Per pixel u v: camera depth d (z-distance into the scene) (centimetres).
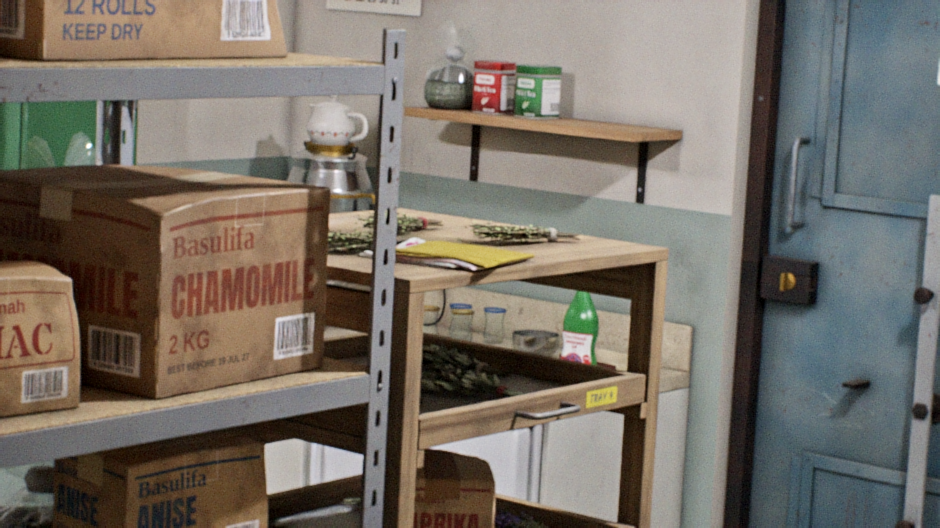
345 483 337.8
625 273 318.6
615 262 306.8
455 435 284.5
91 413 238.7
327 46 548.0
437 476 301.7
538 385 321.3
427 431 280.0
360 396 268.9
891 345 467.3
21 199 256.1
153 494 255.7
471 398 309.4
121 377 249.4
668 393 482.1
